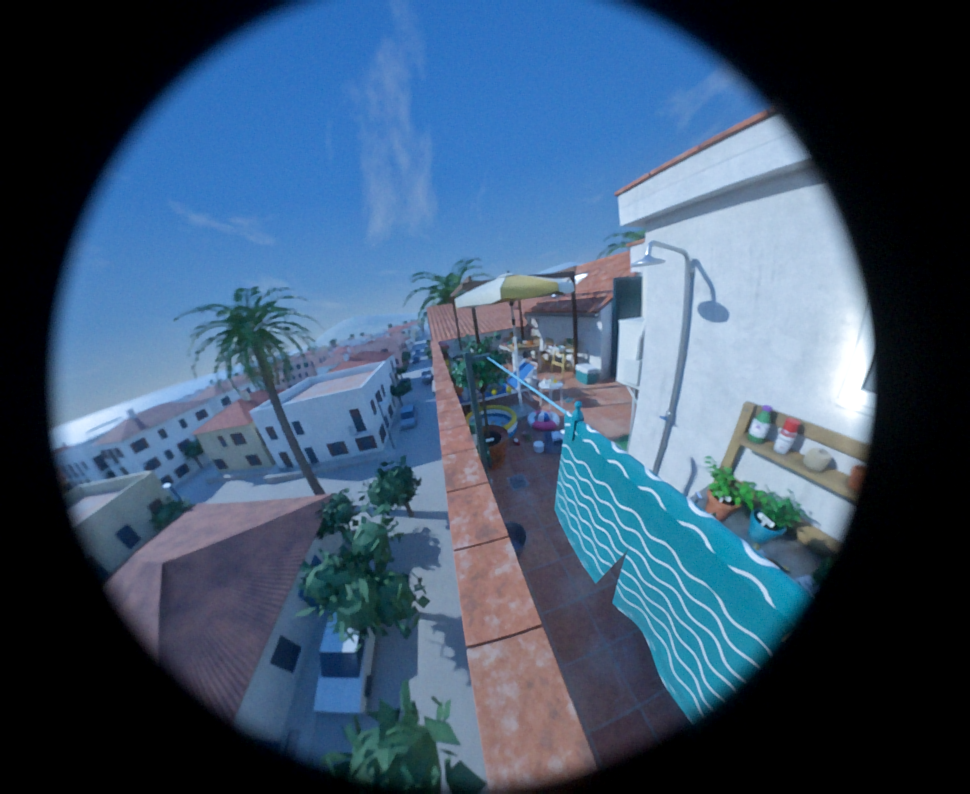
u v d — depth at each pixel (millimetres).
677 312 935
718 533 129
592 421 2967
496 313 10272
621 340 1505
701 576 136
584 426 337
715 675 101
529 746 201
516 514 1818
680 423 1023
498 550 651
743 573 101
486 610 479
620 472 258
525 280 2456
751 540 519
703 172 546
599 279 4772
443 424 1594
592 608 989
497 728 237
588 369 4089
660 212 816
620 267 4387
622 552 264
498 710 267
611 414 3022
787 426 472
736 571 107
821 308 361
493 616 461
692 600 149
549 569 1297
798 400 467
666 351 1052
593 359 4367
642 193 840
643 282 3725
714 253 676
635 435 1392
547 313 5812
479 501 874
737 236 565
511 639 400
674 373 1024
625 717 477
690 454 969
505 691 299
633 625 831
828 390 370
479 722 251
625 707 512
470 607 492
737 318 653
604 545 304
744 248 555
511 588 525
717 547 127
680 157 592
